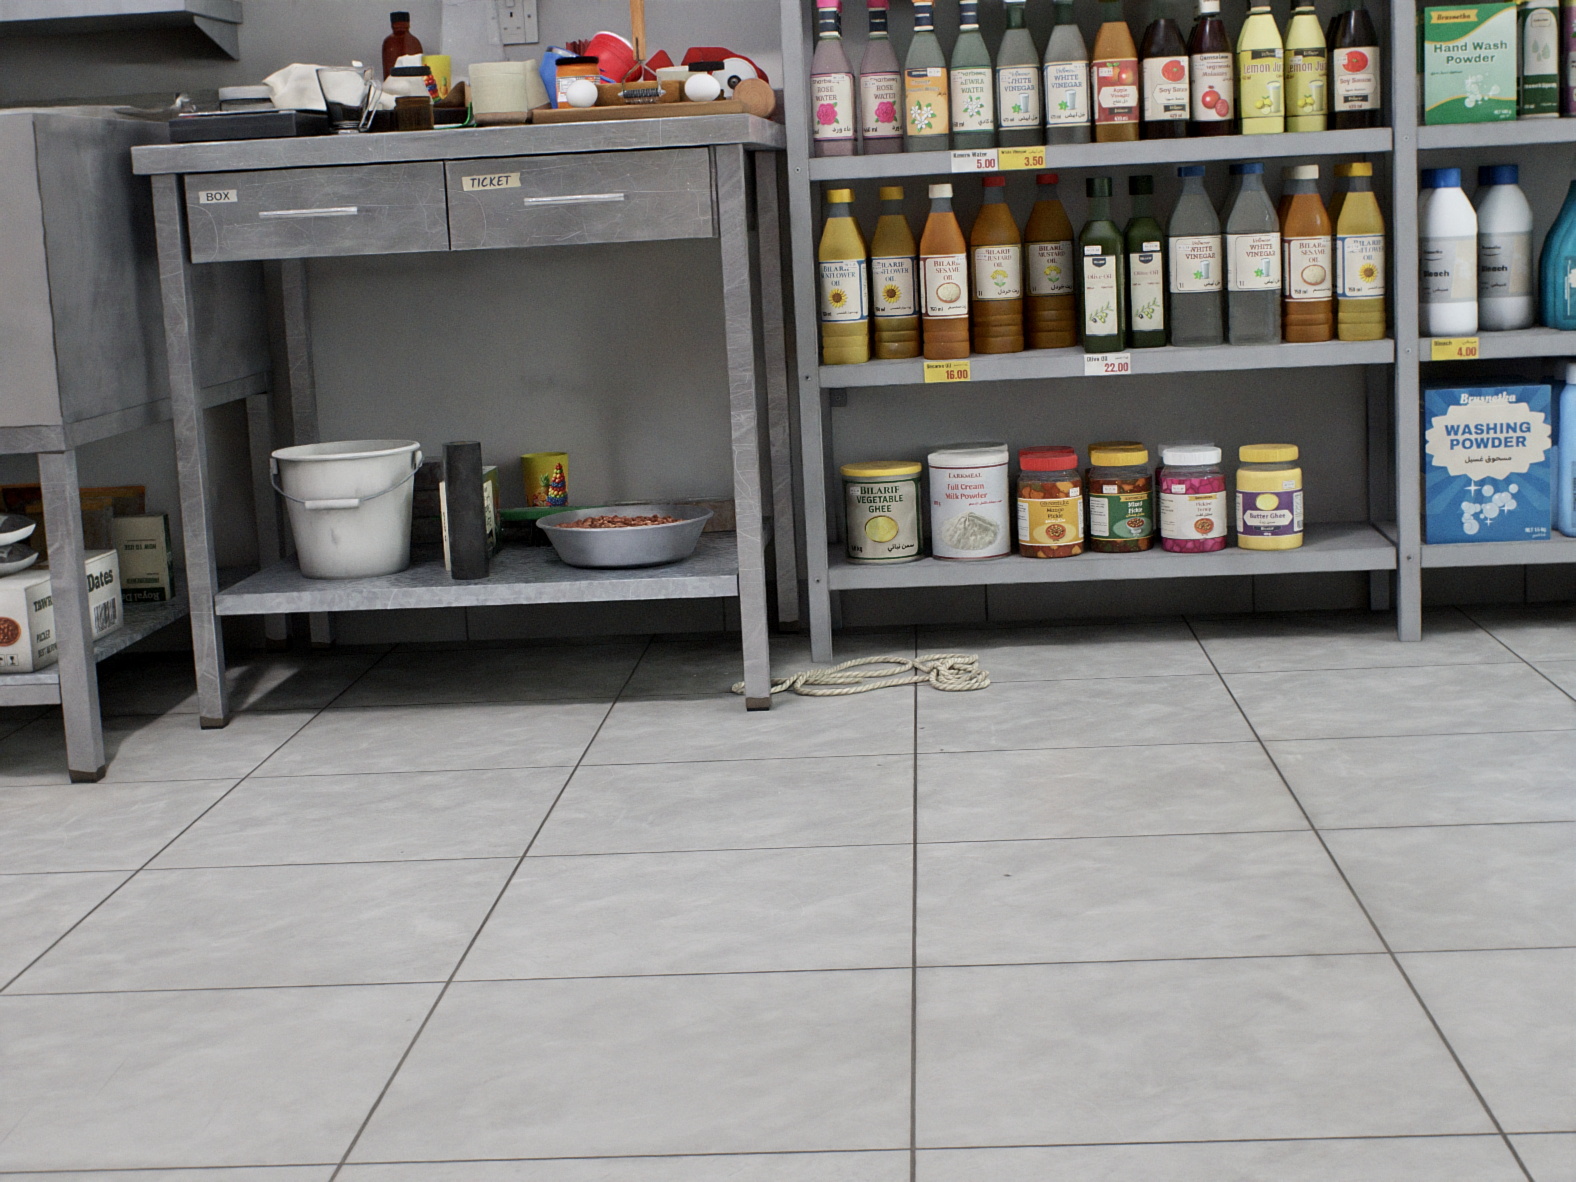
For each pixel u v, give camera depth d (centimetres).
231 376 396.0
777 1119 197.4
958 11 402.1
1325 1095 196.5
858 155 376.1
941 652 392.3
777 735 338.0
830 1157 189.0
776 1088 204.2
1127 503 385.4
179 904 268.9
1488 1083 197.3
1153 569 382.7
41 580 334.7
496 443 419.8
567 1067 211.8
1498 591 410.5
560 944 247.2
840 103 376.4
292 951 249.5
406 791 316.3
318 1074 213.2
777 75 406.0
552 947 246.4
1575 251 371.1
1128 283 383.2
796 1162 188.4
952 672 371.6
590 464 419.1
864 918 250.8
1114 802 292.3
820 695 362.5
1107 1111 195.5
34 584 332.2
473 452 358.2
